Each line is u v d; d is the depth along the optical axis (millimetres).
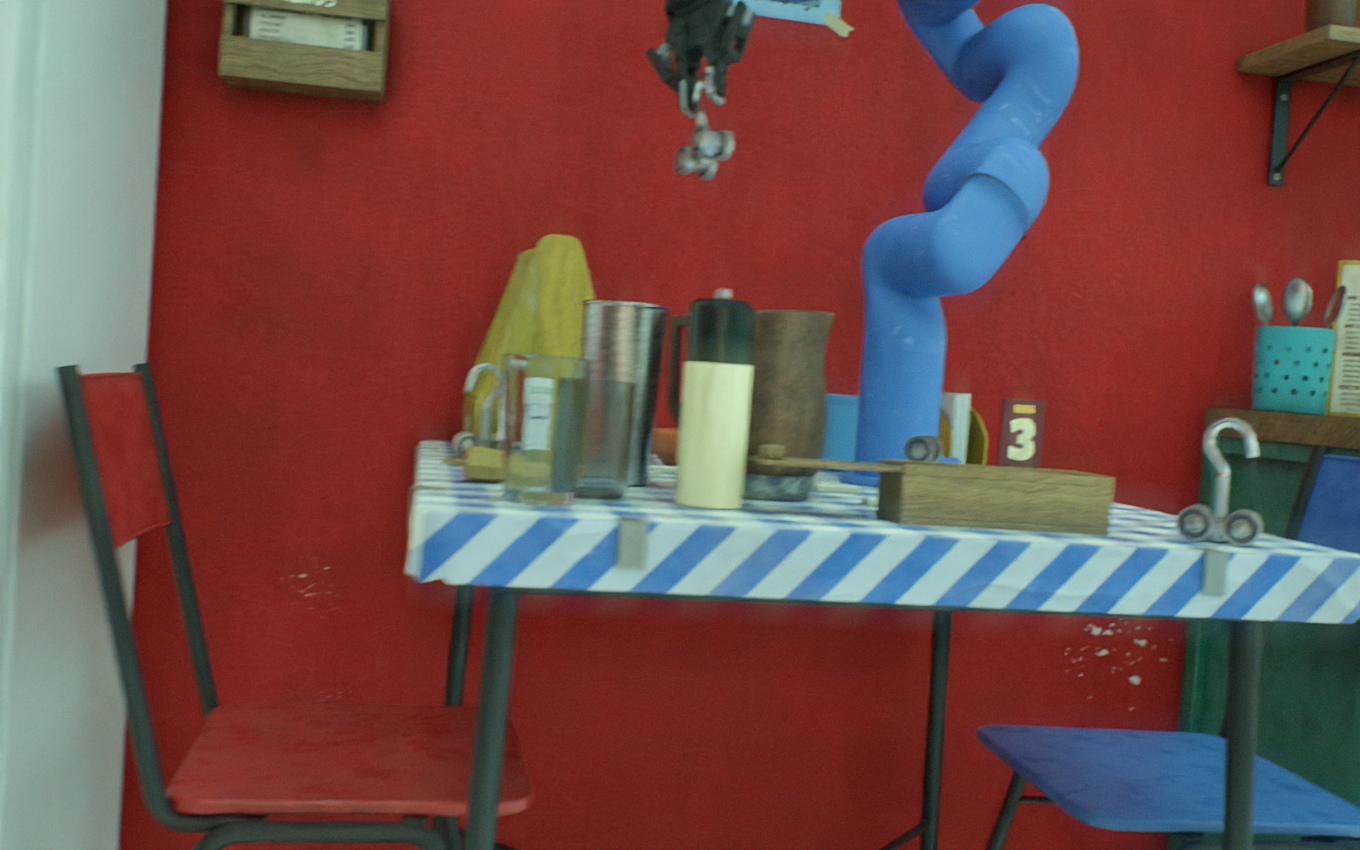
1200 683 1909
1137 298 1897
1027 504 1089
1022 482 1087
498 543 926
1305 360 1783
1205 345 1920
